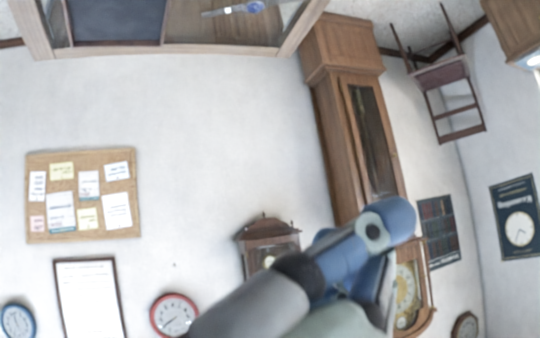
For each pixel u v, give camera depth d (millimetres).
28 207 1295
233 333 71
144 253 1469
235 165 1751
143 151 1596
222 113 1803
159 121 1665
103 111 1568
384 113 1878
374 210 109
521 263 1852
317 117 1980
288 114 1948
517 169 1906
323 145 1941
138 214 1494
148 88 1689
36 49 513
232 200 1695
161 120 1671
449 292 2044
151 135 1631
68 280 1292
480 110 2055
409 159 2202
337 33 1904
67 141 1460
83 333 1245
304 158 1907
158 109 1680
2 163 1294
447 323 1973
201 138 1723
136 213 1491
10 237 1228
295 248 1588
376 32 2208
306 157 1913
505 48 1609
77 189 1415
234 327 72
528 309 1740
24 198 1293
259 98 1909
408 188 2130
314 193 1870
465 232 2241
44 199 1338
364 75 1933
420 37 2307
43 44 507
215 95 1817
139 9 496
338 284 148
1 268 1167
